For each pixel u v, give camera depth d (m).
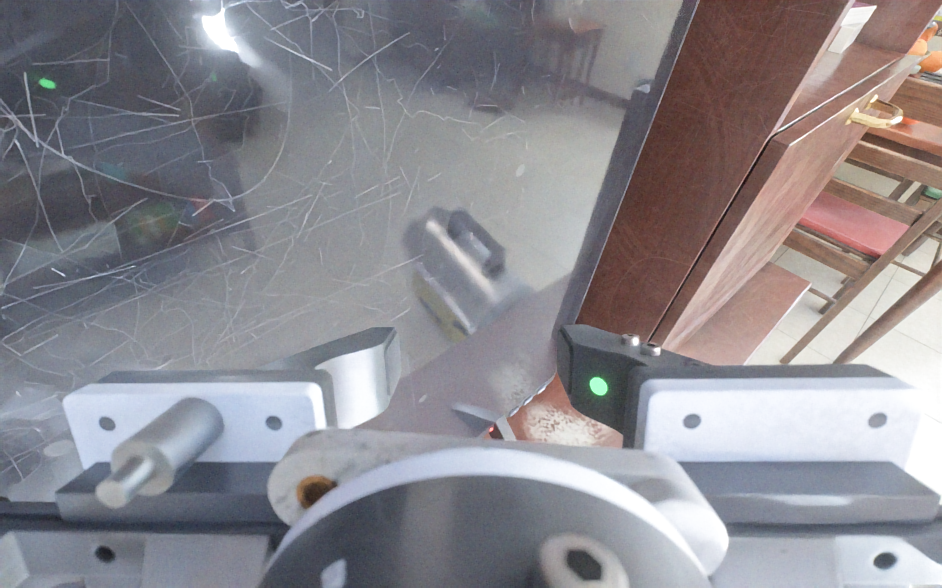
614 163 0.370
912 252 2.066
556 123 0.280
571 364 0.126
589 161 0.338
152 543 0.064
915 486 0.064
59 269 0.142
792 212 0.757
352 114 0.180
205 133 0.148
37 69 0.113
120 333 0.168
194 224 0.163
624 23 0.267
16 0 0.104
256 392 0.070
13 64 0.109
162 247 0.160
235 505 0.066
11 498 0.177
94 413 0.072
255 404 0.070
